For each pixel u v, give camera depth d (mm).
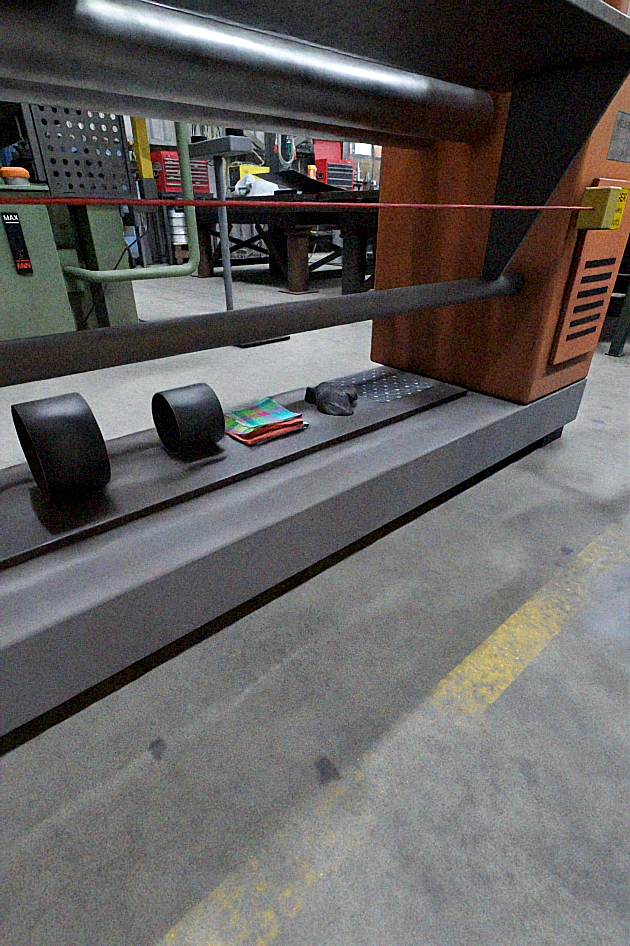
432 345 1423
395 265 1433
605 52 762
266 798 601
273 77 726
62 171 2098
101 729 682
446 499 1231
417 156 1269
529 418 1305
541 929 491
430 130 994
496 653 799
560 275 1115
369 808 591
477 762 640
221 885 523
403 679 755
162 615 707
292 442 1031
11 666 580
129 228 6292
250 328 708
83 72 592
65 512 789
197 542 741
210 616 775
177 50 631
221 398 1910
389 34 685
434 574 975
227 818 581
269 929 491
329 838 562
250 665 778
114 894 516
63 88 690
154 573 677
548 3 585
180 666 777
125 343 600
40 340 549
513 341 1229
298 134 979
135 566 691
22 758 646
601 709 708
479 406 1264
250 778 622
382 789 610
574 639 825
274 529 797
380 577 967
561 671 767
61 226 2351
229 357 2459
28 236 1997
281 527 807
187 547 730
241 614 878
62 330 2212
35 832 568
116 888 521
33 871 535
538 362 1212
